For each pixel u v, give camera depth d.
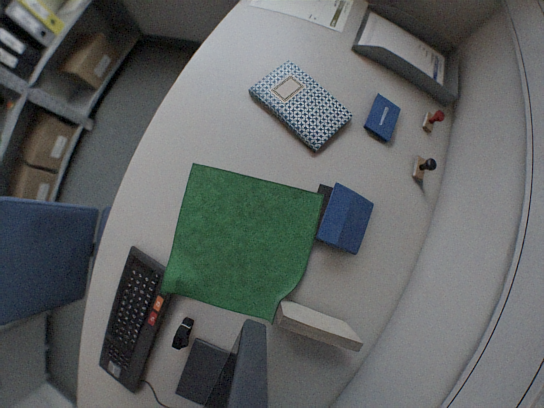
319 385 0.429
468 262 0.287
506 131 0.252
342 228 0.371
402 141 0.446
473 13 0.304
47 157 0.931
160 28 0.944
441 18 0.396
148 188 0.443
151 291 0.410
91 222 0.673
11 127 0.596
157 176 0.444
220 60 0.452
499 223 0.241
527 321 0.122
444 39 0.402
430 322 0.314
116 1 0.756
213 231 0.438
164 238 0.440
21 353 0.797
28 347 0.875
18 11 0.324
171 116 0.448
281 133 0.446
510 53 0.225
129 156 1.191
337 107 0.431
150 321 0.405
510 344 0.130
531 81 0.165
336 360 0.431
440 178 0.444
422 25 0.407
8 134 0.593
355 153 0.445
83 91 1.086
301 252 0.436
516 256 0.173
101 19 0.930
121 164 1.190
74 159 1.192
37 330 0.980
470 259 0.284
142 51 1.217
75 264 0.615
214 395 0.252
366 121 0.431
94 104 1.113
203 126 0.447
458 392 0.161
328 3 0.459
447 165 0.440
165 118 0.448
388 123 0.430
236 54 0.453
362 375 0.408
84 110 1.081
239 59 0.452
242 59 0.452
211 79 0.450
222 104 0.448
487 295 0.218
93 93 1.085
